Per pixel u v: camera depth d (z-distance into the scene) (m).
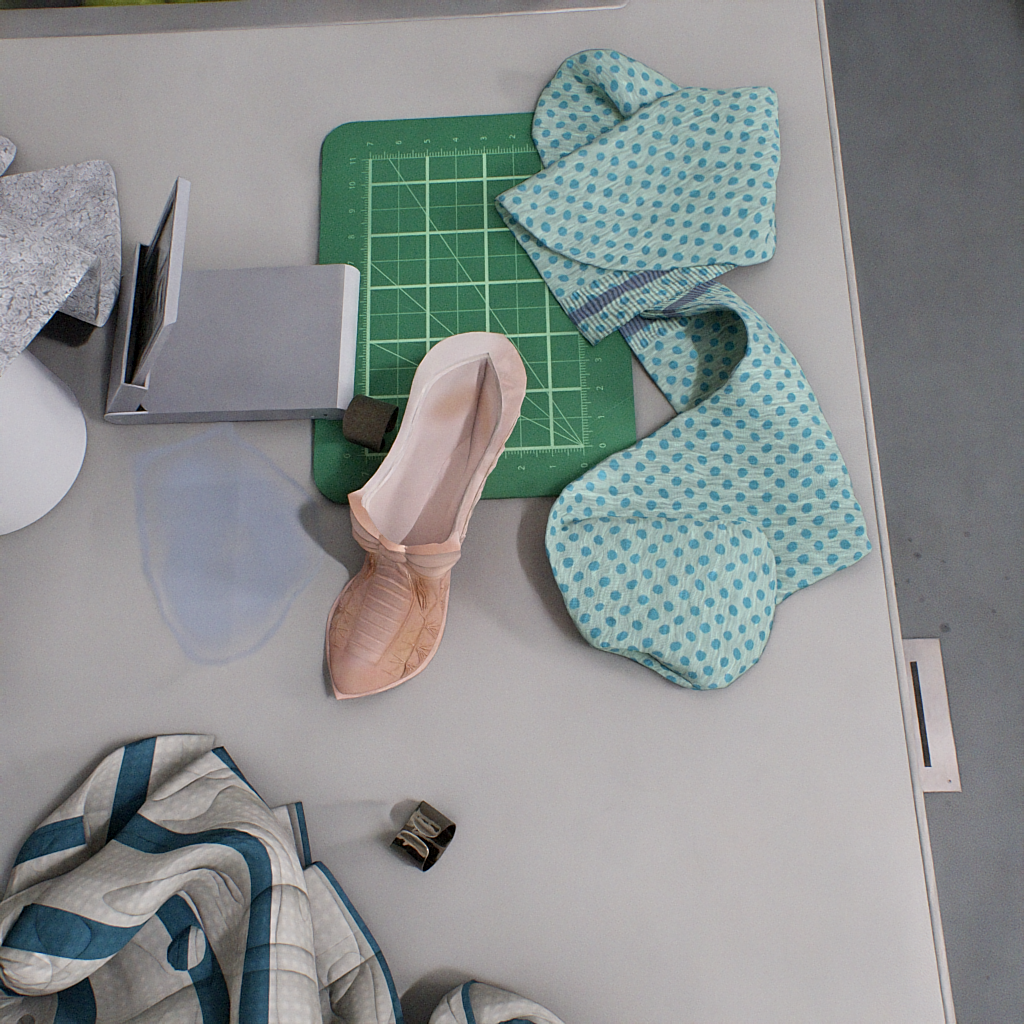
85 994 0.370
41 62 0.515
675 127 0.463
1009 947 1.220
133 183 0.493
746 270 0.463
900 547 1.359
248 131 0.498
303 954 0.347
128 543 0.443
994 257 1.468
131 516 0.446
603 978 0.385
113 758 0.405
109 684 0.426
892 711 0.406
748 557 0.413
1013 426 1.397
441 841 0.401
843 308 0.455
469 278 0.466
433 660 0.421
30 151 0.501
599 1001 0.383
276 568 0.436
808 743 0.404
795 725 0.407
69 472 0.443
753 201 0.452
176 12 0.517
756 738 0.406
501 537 0.435
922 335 1.441
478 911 0.394
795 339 0.453
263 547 0.438
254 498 0.445
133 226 0.486
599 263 0.459
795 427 0.424
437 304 0.463
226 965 0.365
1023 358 1.423
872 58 1.570
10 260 0.354
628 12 0.505
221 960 0.367
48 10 0.521
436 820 0.387
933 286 1.461
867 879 0.390
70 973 0.345
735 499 0.430
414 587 0.405
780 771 0.402
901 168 1.515
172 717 0.421
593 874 0.395
